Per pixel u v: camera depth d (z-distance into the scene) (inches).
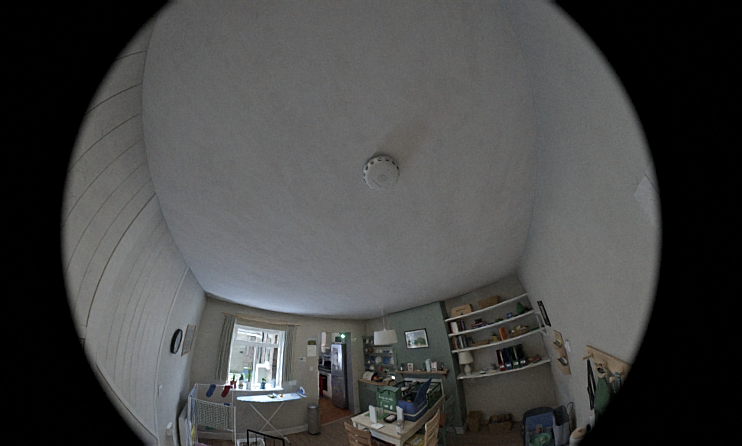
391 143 15.17
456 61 8.13
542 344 47.19
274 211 22.01
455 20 5.20
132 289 11.19
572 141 6.95
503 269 60.96
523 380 45.15
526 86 8.01
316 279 46.30
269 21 5.03
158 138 8.90
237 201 19.46
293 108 11.43
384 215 24.59
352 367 121.57
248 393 60.82
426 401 55.98
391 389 72.32
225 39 4.96
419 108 12.08
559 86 4.59
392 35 7.03
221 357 61.54
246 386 62.72
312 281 47.72
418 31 6.57
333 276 44.71
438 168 17.77
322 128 13.40
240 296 68.11
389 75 9.76
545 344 43.34
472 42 6.41
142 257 13.96
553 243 20.47
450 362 75.91
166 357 21.81
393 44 7.63
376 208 23.21
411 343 102.14
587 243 9.94
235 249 30.08
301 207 21.91
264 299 70.79
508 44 5.38
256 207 20.91
